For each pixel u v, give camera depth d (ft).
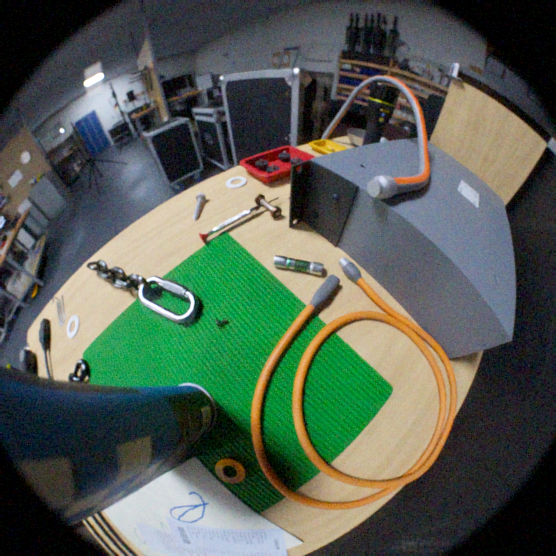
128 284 0.560
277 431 0.408
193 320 0.569
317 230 0.738
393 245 0.480
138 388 0.243
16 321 2.847
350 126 2.671
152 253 0.723
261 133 2.180
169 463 0.244
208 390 0.464
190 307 0.555
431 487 0.187
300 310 0.581
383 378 0.463
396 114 5.443
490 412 0.225
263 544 0.184
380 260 0.560
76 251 4.426
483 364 0.406
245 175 0.987
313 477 0.330
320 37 4.313
